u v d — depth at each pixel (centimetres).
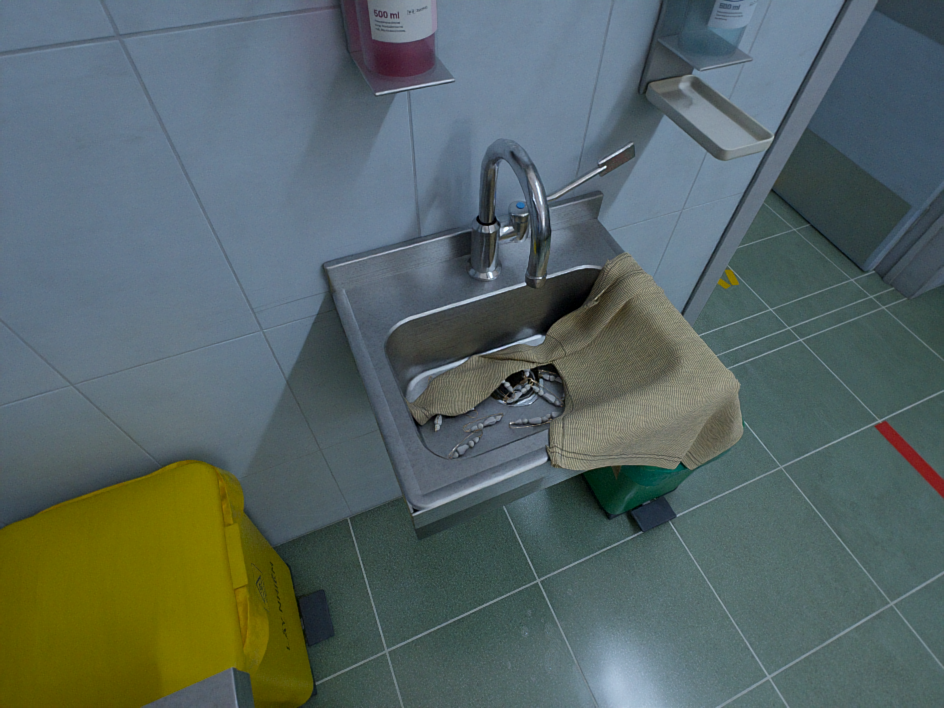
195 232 60.7
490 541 138.3
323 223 66.8
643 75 68.8
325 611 124.3
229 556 79.8
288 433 99.6
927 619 130.1
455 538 138.5
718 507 145.5
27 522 80.6
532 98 65.1
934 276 184.9
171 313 67.9
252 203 60.8
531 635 125.6
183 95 49.6
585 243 82.0
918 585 134.8
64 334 63.9
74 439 78.1
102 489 86.2
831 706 118.7
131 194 54.5
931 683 121.9
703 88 69.9
